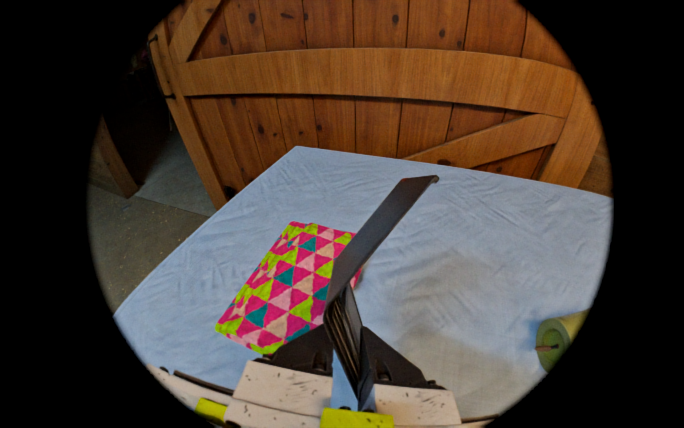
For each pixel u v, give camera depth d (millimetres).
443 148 691
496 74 524
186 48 729
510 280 345
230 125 919
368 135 763
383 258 393
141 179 2213
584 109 484
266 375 97
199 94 840
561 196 509
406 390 103
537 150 617
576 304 296
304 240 411
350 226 457
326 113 761
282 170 642
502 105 563
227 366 263
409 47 569
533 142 591
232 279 368
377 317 314
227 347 282
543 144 584
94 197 1998
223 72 751
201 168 1124
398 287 349
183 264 392
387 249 409
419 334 292
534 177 667
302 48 650
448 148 686
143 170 2374
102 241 1492
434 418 90
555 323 230
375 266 381
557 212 464
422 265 379
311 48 643
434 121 669
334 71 647
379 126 732
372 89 647
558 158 588
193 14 639
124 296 1141
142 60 5896
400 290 345
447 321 303
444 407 96
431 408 95
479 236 423
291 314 305
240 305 319
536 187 541
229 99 840
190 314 317
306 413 85
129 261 1353
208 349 279
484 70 528
